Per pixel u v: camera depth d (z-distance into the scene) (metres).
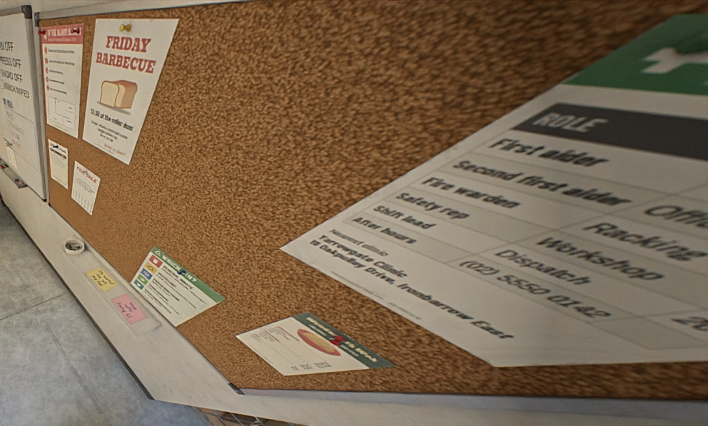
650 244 0.152
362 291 0.287
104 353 1.480
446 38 0.177
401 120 0.210
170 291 0.636
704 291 0.145
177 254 0.545
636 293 0.161
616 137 0.147
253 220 0.361
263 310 0.418
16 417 1.225
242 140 0.325
